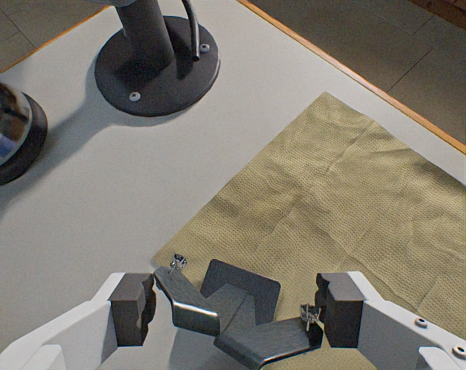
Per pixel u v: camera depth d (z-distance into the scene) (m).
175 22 0.237
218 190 0.183
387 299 0.151
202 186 0.184
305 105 0.204
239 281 0.153
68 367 0.071
